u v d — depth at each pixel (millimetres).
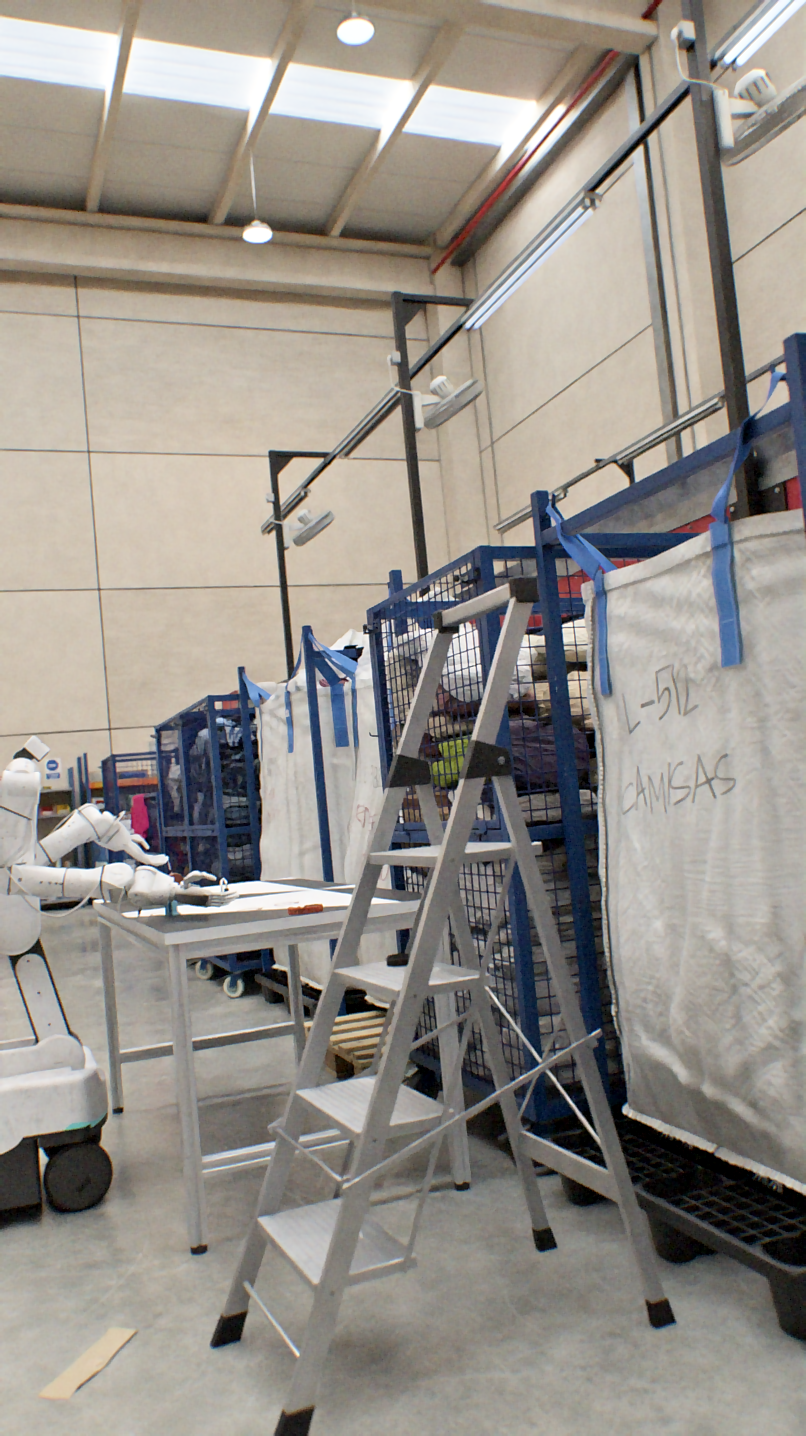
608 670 2876
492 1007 3301
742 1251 2172
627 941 2707
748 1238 2236
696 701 2532
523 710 3719
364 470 17659
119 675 15986
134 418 16416
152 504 16391
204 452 16749
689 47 4143
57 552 15837
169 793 8104
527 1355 2139
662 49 12110
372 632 4010
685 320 12024
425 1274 2542
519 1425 1907
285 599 9696
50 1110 3148
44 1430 2032
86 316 16308
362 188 16063
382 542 17654
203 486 16694
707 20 12148
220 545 16702
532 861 2221
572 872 3114
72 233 16033
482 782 2196
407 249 17800
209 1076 4665
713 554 2470
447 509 18018
